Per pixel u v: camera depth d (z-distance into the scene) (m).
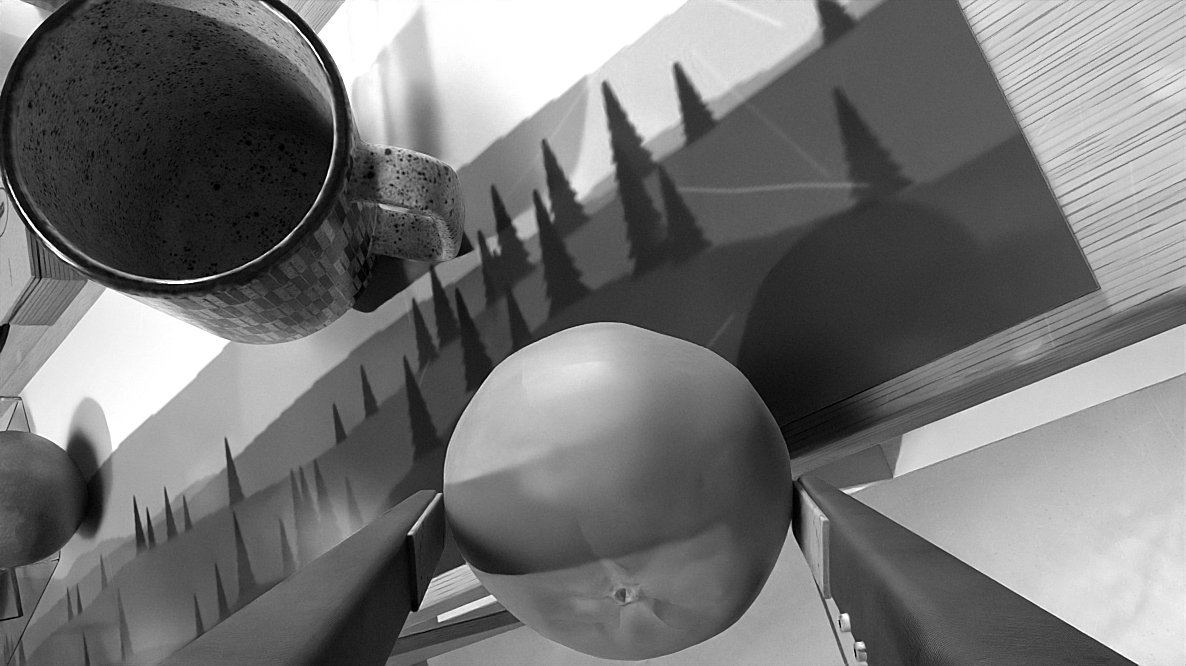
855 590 0.135
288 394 0.386
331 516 0.362
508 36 0.300
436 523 0.172
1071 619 1.013
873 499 1.171
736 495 0.154
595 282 0.272
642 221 0.260
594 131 0.274
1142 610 0.968
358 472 0.350
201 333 0.441
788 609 1.247
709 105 0.246
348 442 0.355
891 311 0.210
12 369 0.635
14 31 0.398
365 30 0.355
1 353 0.653
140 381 0.487
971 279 0.199
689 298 0.249
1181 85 0.175
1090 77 0.186
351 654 0.120
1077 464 1.014
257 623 0.115
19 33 0.400
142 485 0.482
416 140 0.332
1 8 0.399
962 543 1.095
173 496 0.457
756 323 0.234
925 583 0.119
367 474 0.346
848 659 1.187
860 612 0.133
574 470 0.150
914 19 0.209
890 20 0.213
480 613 1.202
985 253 0.197
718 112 0.244
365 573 0.133
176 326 0.460
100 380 0.524
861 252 0.216
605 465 0.149
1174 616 0.949
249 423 0.408
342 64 0.366
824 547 0.152
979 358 0.199
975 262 0.198
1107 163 0.183
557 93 0.284
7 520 0.476
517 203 0.295
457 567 0.311
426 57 0.329
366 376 0.349
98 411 0.524
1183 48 0.175
